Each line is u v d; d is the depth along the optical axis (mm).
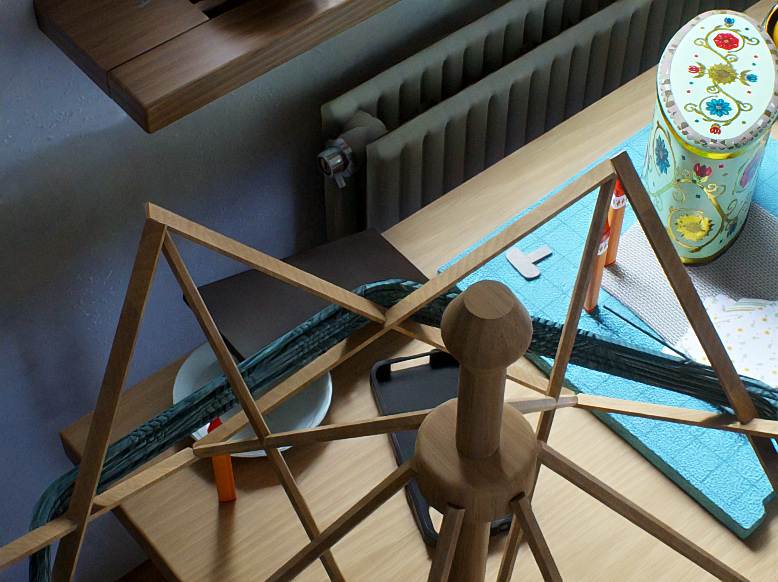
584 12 1475
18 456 1415
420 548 972
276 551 971
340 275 1088
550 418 736
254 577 959
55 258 1275
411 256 1135
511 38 1413
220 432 831
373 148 1275
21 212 1213
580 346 760
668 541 600
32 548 655
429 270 1126
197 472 1010
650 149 1096
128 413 1041
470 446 514
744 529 967
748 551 971
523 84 1352
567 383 1047
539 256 1113
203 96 1041
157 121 1025
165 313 1429
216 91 1046
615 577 959
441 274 759
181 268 693
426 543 971
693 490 991
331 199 1396
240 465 1014
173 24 1065
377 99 1331
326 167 1308
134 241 1331
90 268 1314
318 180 1460
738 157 1023
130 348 688
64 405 1413
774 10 1230
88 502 694
